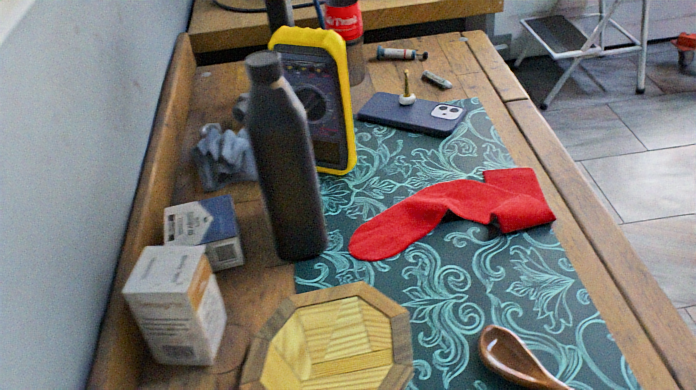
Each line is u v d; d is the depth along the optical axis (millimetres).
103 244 609
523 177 777
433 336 602
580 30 2476
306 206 657
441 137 869
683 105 2402
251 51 1182
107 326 560
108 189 644
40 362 454
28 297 450
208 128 928
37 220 481
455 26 1198
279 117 590
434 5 1138
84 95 615
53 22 565
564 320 602
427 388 558
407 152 849
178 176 858
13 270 435
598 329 590
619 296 621
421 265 678
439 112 901
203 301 575
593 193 748
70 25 605
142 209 692
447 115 893
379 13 1135
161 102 885
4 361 407
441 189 774
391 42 1128
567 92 2557
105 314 589
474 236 706
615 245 677
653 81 2562
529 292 634
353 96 986
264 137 596
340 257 700
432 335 603
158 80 916
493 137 857
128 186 710
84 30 641
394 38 1199
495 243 694
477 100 938
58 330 489
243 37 1134
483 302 629
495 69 1012
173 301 546
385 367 567
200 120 972
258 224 761
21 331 434
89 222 582
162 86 935
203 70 1110
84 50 633
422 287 653
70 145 564
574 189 757
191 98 1032
